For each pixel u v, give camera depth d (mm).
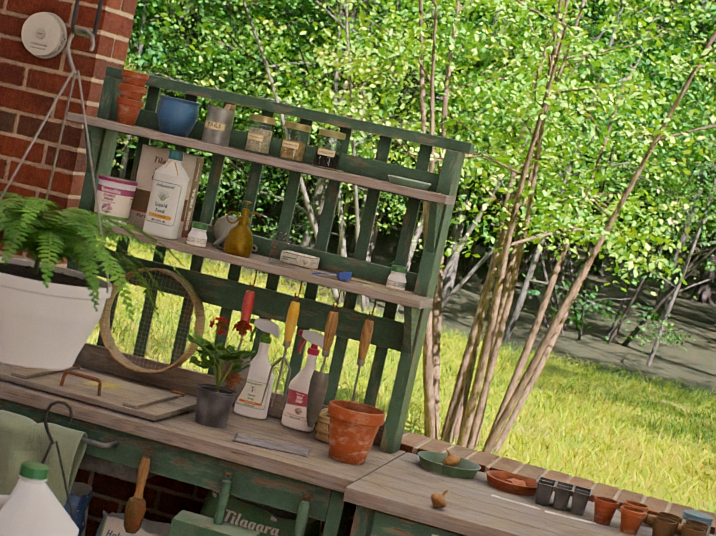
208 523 3885
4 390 4036
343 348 4347
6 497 2377
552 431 11640
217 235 4359
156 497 4529
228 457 3874
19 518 2315
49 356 2463
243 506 4103
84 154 4612
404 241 4292
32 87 4601
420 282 4191
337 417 3952
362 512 3725
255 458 3855
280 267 4139
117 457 3986
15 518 2315
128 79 4306
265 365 4305
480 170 9743
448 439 10677
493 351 10231
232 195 30444
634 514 3843
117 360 4422
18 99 4614
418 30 9780
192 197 4394
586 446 11703
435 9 9464
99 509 4578
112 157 4509
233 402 4222
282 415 4379
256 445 3946
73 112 4568
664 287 26632
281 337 15483
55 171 4589
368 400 4332
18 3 4605
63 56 4575
